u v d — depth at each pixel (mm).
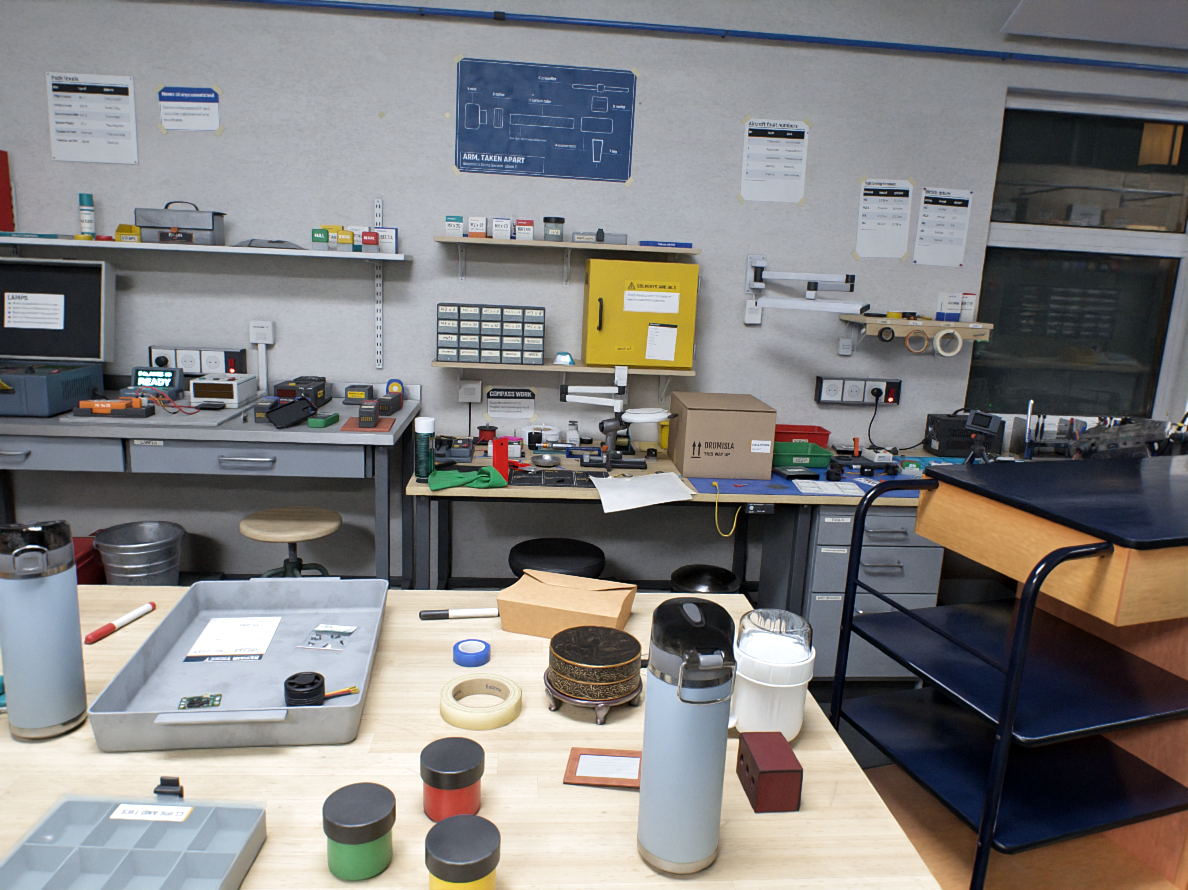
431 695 1088
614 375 3258
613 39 2999
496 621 1326
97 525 3213
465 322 2914
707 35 3023
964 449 3272
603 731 1022
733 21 3020
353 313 3126
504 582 3335
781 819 869
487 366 2949
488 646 1196
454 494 2491
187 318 3080
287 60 2924
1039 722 1516
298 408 2611
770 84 3077
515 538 3365
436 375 3201
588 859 797
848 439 3393
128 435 2462
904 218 3221
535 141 3050
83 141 2920
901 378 3358
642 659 1203
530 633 1279
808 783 934
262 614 1300
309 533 2672
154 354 3043
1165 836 1758
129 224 2949
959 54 3065
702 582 2866
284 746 957
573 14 2970
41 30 2838
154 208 2990
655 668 749
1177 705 1601
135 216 2790
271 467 2548
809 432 3186
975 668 1719
